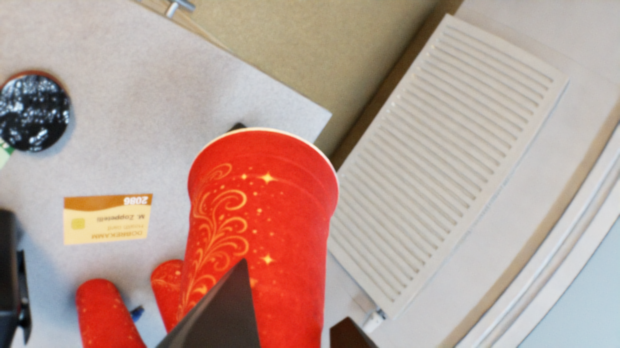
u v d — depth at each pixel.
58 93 0.223
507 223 1.178
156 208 0.346
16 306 0.189
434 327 1.244
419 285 1.219
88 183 0.287
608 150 0.974
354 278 1.373
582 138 1.068
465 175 1.210
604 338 0.976
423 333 1.262
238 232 0.139
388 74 1.587
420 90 1.389
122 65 0.254
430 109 1.339
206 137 0.338
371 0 1.304
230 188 0.157
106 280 0.350
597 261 1.057
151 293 0.404
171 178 0.339
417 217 1.290
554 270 1.146
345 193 1.482
